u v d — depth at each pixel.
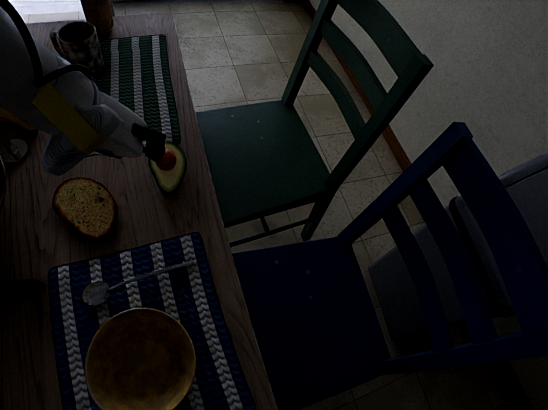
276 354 0.763
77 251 0.503
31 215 0.512
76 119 0.273
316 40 0.942
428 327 0.655
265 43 2.052
